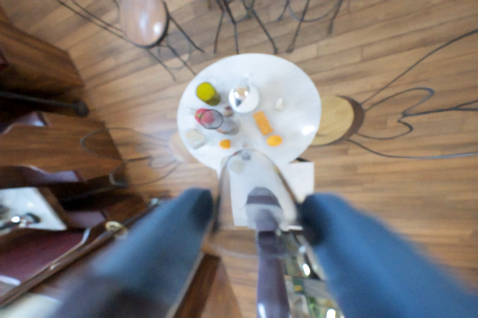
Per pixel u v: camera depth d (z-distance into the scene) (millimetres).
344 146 1053
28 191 1006
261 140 480
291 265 1394
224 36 973
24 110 1569
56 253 1153
